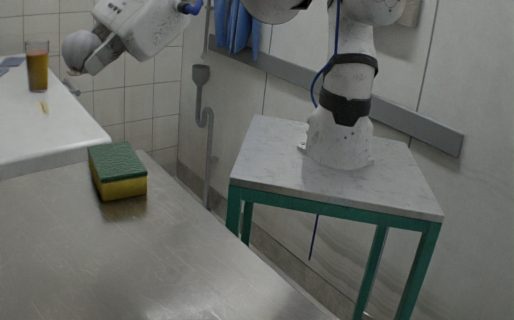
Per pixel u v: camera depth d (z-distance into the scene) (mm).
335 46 794
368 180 835
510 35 1040
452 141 1234
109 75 2155
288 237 1959
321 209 767
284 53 1782
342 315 1743
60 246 510
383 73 1417
